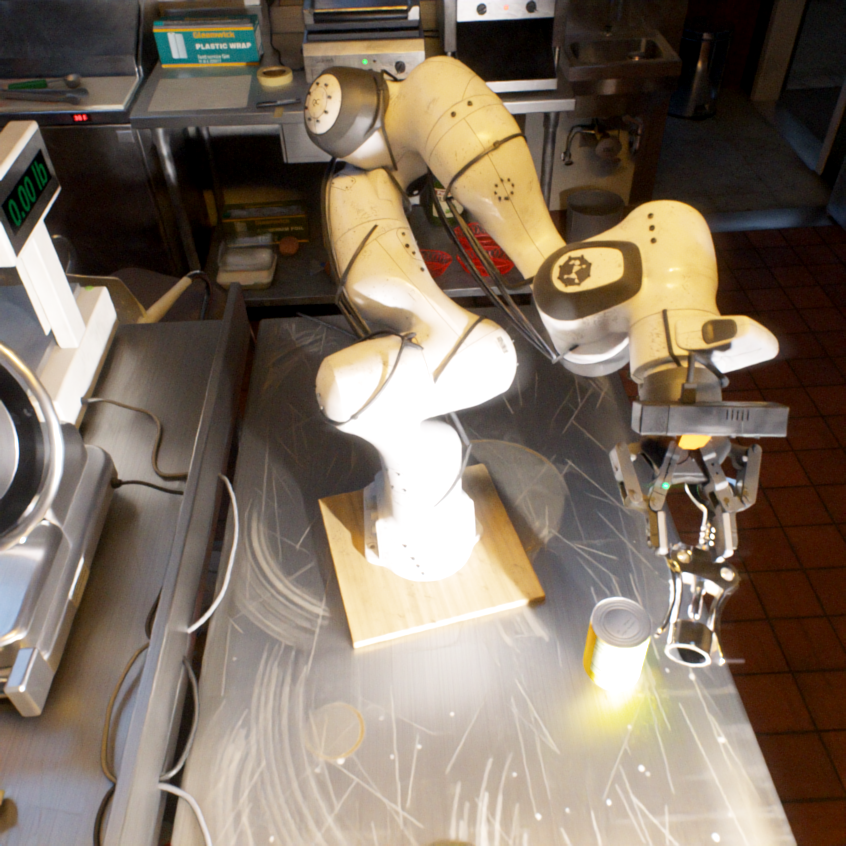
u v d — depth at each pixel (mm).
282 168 3400
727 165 4200
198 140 3300
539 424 1450
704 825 944
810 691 2045
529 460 1383
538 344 953
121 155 2609
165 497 1335
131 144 2586
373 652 1115
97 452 1308
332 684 1080
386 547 1177
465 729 1031
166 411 1494
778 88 4745
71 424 1242
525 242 955
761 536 2409
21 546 1099
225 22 2735
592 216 3298
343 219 1021
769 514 2471
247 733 1033
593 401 1493
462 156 893
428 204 3332
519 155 903
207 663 1108
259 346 1636
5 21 2703
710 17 4511
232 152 3341
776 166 4176
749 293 3345
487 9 2480
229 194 3464
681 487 2559
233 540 1256
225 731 1036
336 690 1074
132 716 958
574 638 1126
